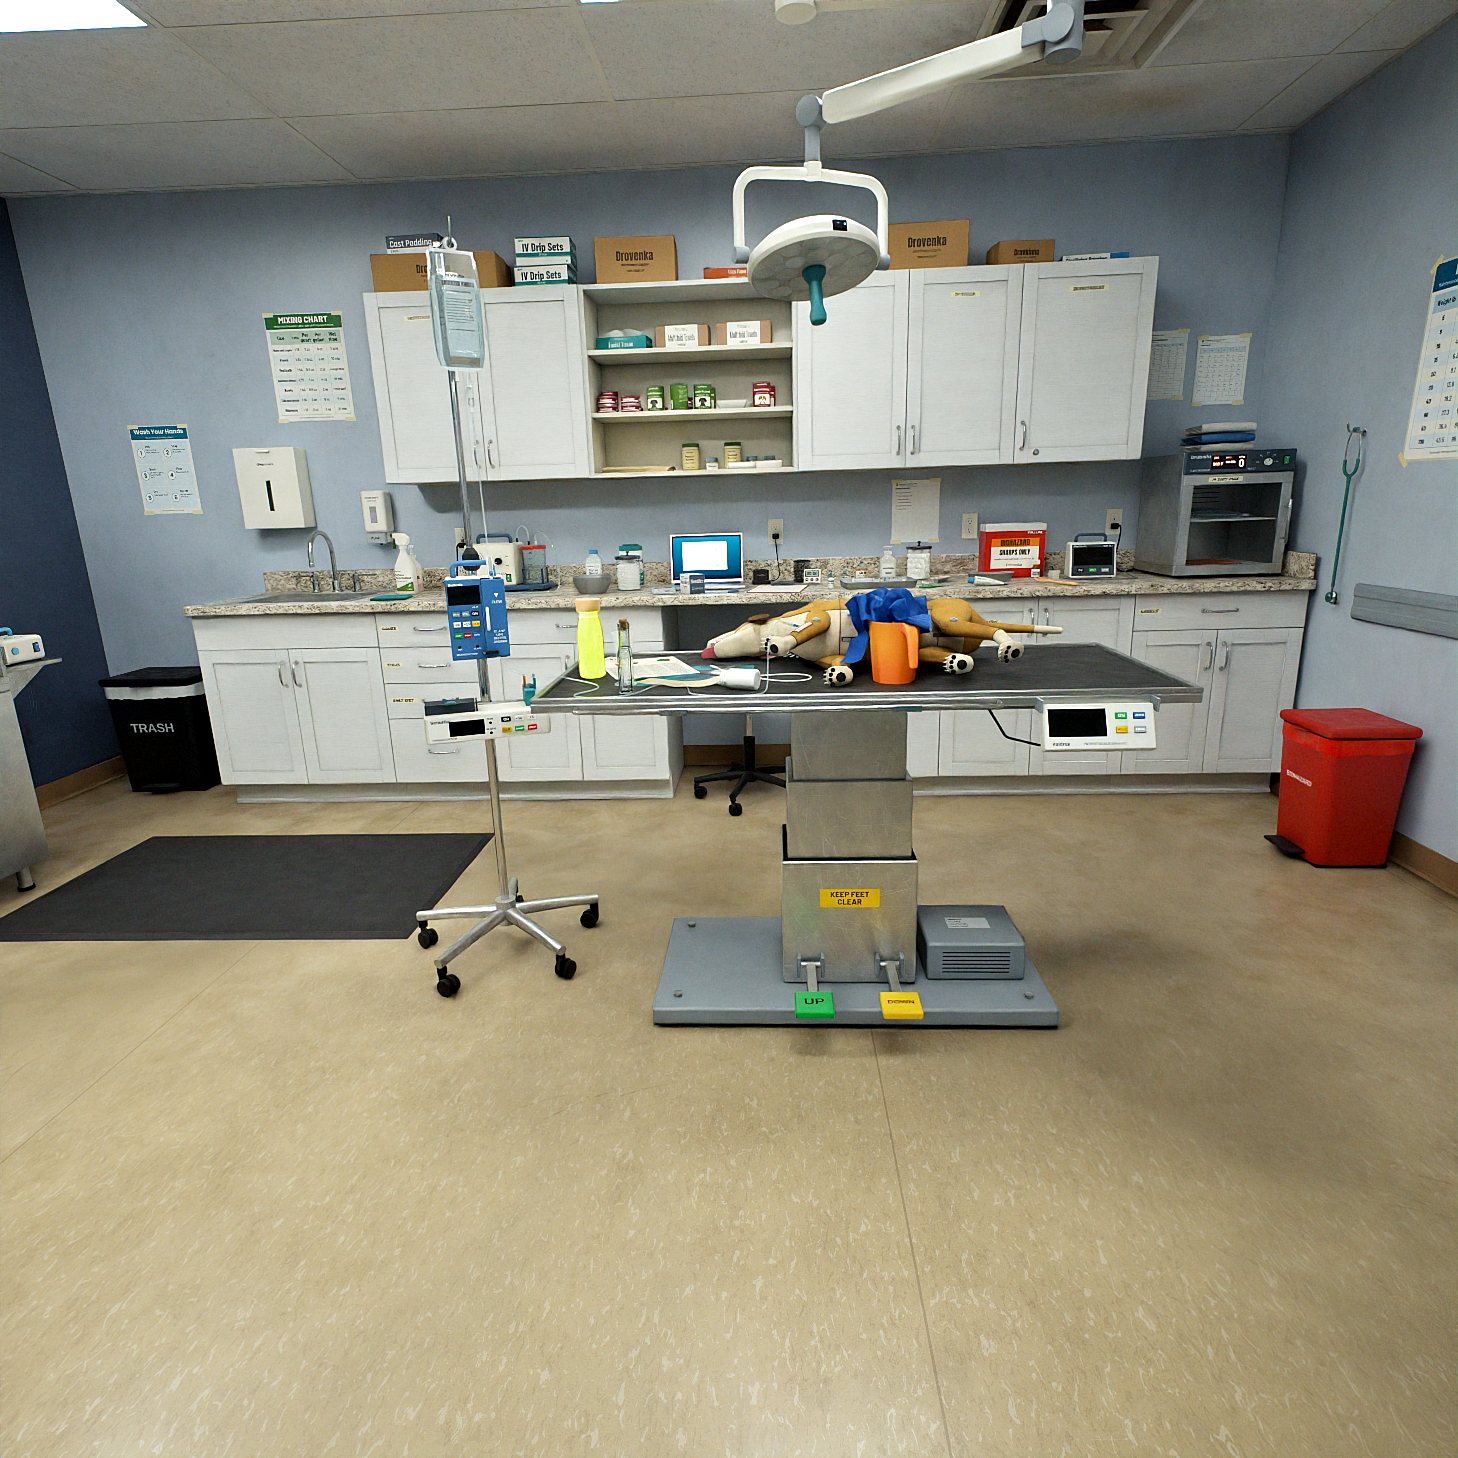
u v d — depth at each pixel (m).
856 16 2.633
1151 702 1.857
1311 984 2.318
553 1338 1.395
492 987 2.414
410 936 2.720
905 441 3.686
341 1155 1.804
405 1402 1.305
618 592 3.808
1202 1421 1.248
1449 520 2.801
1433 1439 1.221
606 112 3.211
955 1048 2.088
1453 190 2.781
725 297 3.826
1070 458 3.661
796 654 2.234
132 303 4.016
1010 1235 1.561
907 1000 2.029
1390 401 3.059
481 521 4.177
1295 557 3.540
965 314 3.552
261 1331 1.426
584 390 3.713
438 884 3.066
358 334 3.996
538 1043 2.156
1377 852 2.979
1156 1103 1.885
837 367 3.627
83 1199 1.715
